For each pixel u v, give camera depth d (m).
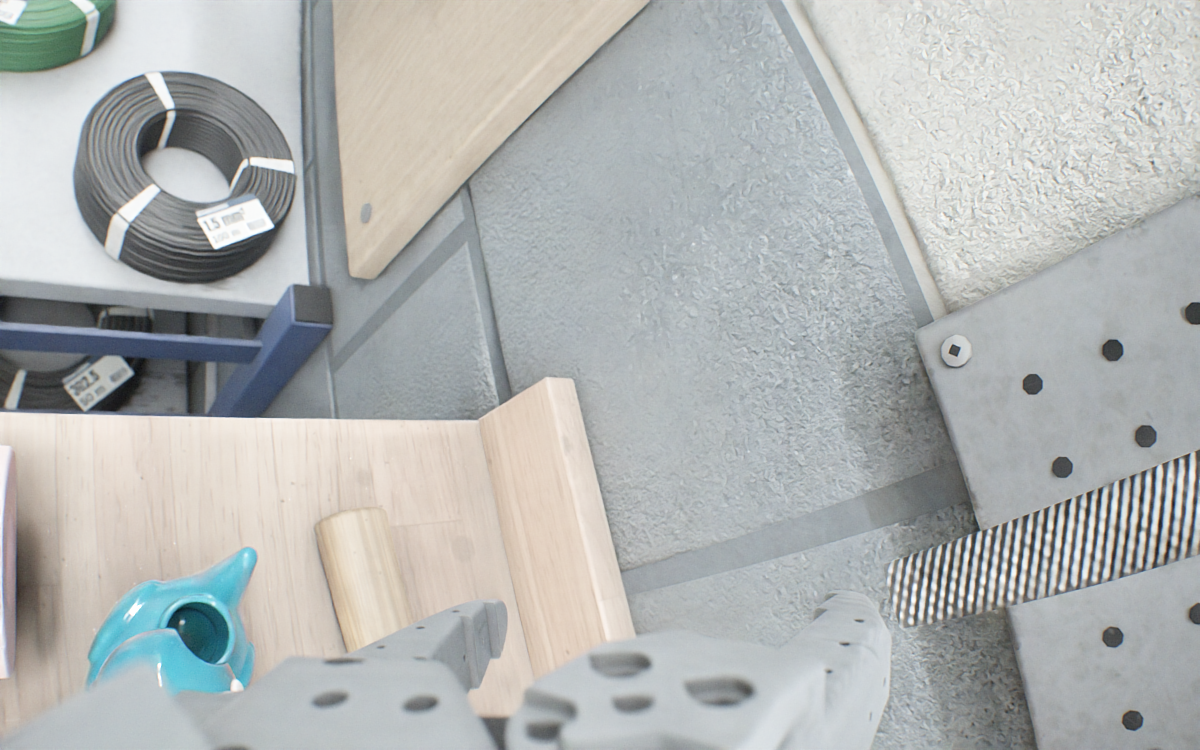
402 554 0.291
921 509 0.209
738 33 0.267
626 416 0.304
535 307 0.353
